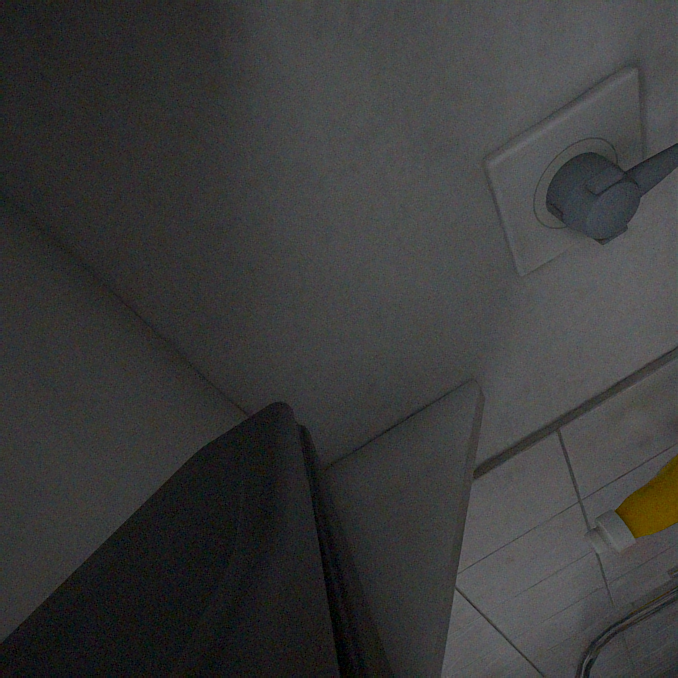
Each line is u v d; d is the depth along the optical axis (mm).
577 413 472
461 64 252
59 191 228
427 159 276
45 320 191
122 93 213
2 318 169
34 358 173
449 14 237
